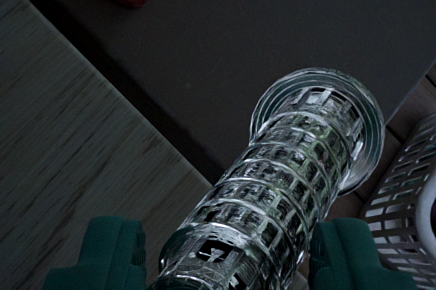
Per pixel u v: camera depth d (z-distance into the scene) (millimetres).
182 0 721
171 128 762
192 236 148
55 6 685
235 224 148
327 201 181
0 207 298
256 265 147
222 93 722
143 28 701
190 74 712
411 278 132
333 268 136
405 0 825
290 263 157
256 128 226
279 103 222
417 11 829
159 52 703
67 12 679
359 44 792
